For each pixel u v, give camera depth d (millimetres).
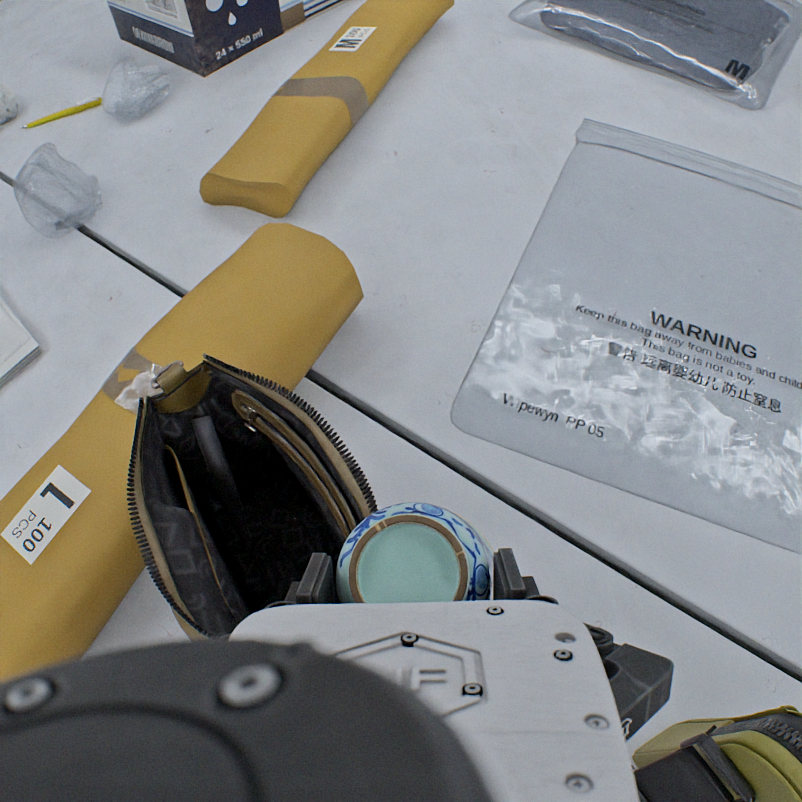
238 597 398
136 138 814
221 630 335
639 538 500
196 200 734
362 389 585
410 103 817
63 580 421
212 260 680
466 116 796
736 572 479
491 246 672
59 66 957
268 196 686
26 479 467
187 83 880
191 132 810
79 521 439
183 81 885
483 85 835
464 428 559
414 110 807
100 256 695
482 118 793
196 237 700
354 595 231
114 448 468
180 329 531
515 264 657
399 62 827
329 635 164
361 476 350
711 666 442
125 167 780
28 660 399
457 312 627
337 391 601
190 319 537
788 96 826
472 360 597
